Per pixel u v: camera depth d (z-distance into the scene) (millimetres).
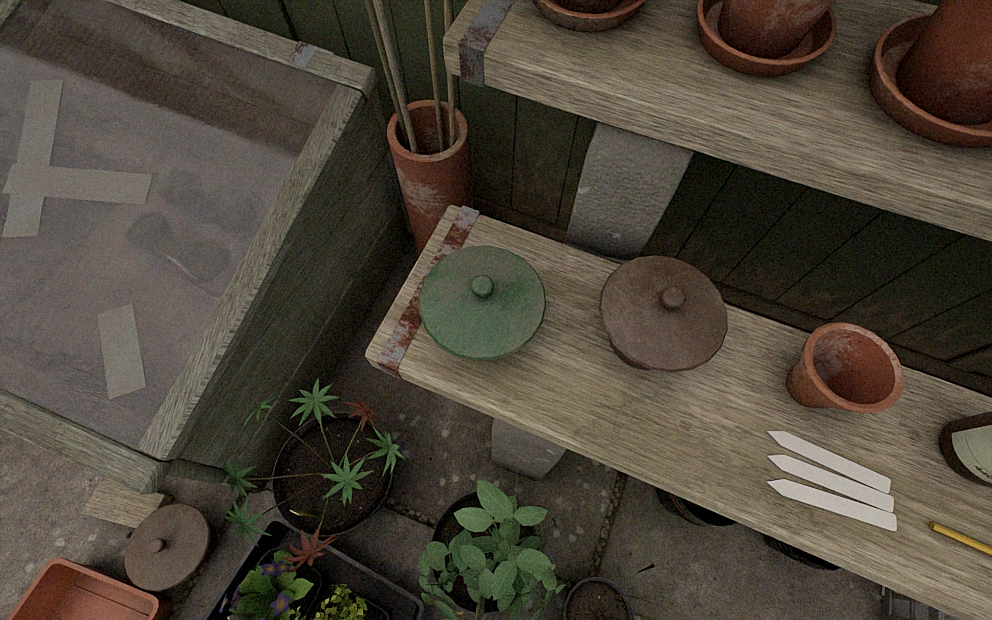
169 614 866
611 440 518
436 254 605
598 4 451
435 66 711
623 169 509
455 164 770
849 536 487
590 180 542
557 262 605
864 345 498
